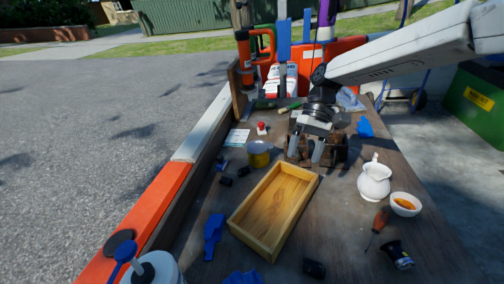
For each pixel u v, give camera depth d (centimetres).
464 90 226.6
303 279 52.9
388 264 53.9
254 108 130.1
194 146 118.6
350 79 42.5
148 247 55.2
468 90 221.6
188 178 73.3
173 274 42.1
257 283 51.6
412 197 62.5
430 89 261.4
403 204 62.9
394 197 64.3
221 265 57.7
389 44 34.0
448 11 28.5
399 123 238.6
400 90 267.8
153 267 41.9
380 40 35.6
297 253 57.6
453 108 239.4
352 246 57.6
